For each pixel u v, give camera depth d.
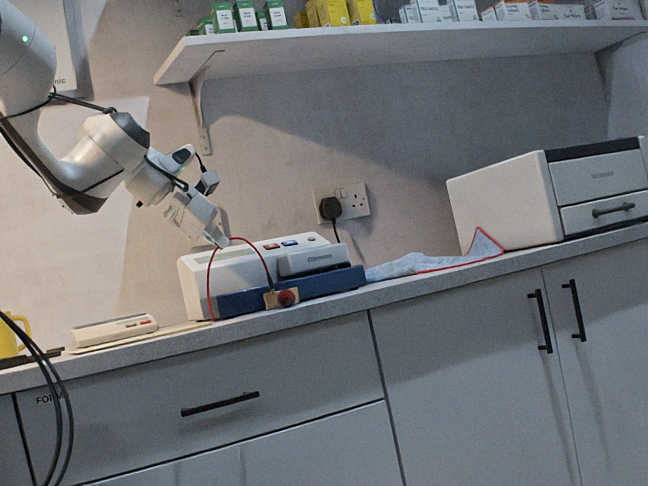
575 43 2.186
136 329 1.391
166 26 1.774
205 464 1.196
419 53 1.973
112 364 1.135
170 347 1.176
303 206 1.869
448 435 1.389
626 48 2.437
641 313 1.637
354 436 1.310
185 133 1.765
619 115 2.377
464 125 2.103
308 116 1.904
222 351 1.231
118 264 1.665
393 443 1.340
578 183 1.625
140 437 1.158
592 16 2.177
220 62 1.685
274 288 1.421
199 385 1.208
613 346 1.589
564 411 1.512
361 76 1.982
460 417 1.405
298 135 1.886
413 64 2.056
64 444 1.108
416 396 1.370
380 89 2.002
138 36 1.742
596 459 1.536
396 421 1.348
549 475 1.478
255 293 1.404
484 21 1.848
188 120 1.771
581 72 2.327
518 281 1.498
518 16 1.953
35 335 1.570
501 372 1.455
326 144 1.915
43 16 1.644
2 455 1.067
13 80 1.035
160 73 1.690
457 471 1.389
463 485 1.391
